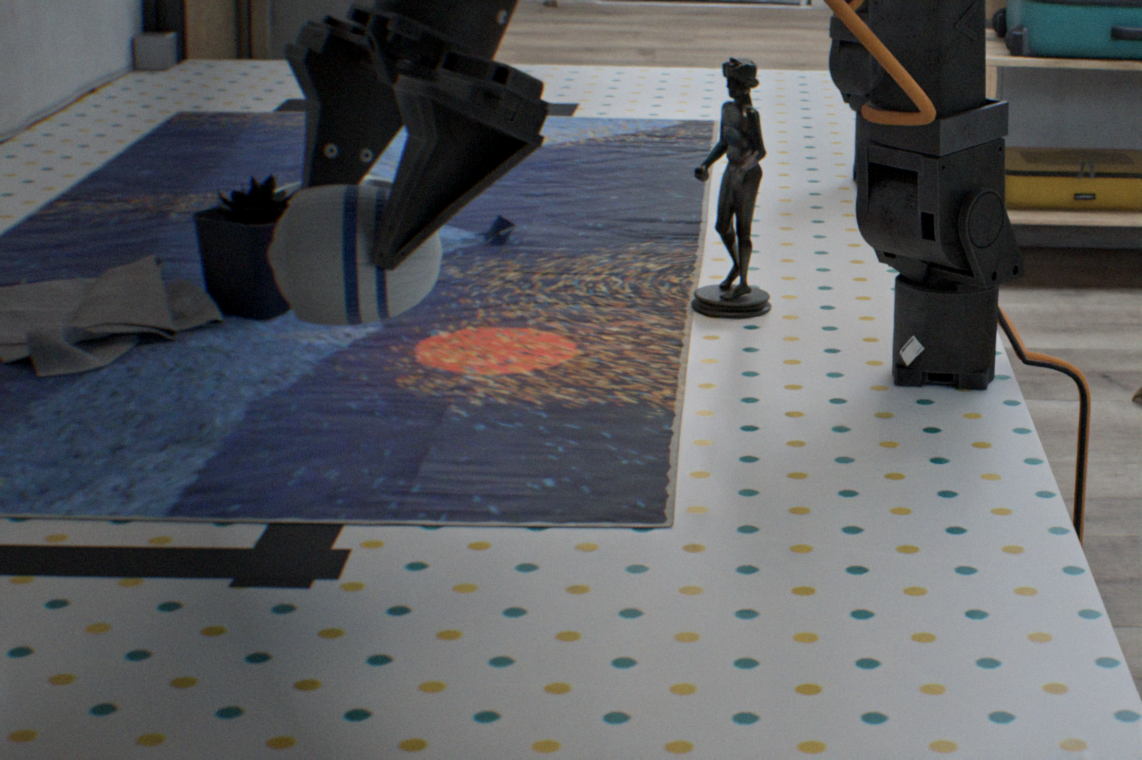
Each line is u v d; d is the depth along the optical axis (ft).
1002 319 4.070
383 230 2.811
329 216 2.830
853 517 3.293
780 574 3.056
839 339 4.253
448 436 3.554
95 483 3.244
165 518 3.121
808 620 2.902
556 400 3.777
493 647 2.760
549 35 25.092
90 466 3.317
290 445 3.470
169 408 3.619
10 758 2.366
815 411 3.797
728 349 4.149
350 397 3.731
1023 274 3.960
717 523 3.240
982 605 2.982
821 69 23.377
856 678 2.730
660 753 2.498
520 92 2.745
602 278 4.621
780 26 26.630
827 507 3.330
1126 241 15.726
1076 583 3.076
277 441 3.486
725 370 4.012
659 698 2.642
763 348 4.166
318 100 3.004
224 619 2.789
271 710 2.540
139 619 2.769
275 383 3.788
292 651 2.707
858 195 3.876
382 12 2.859
